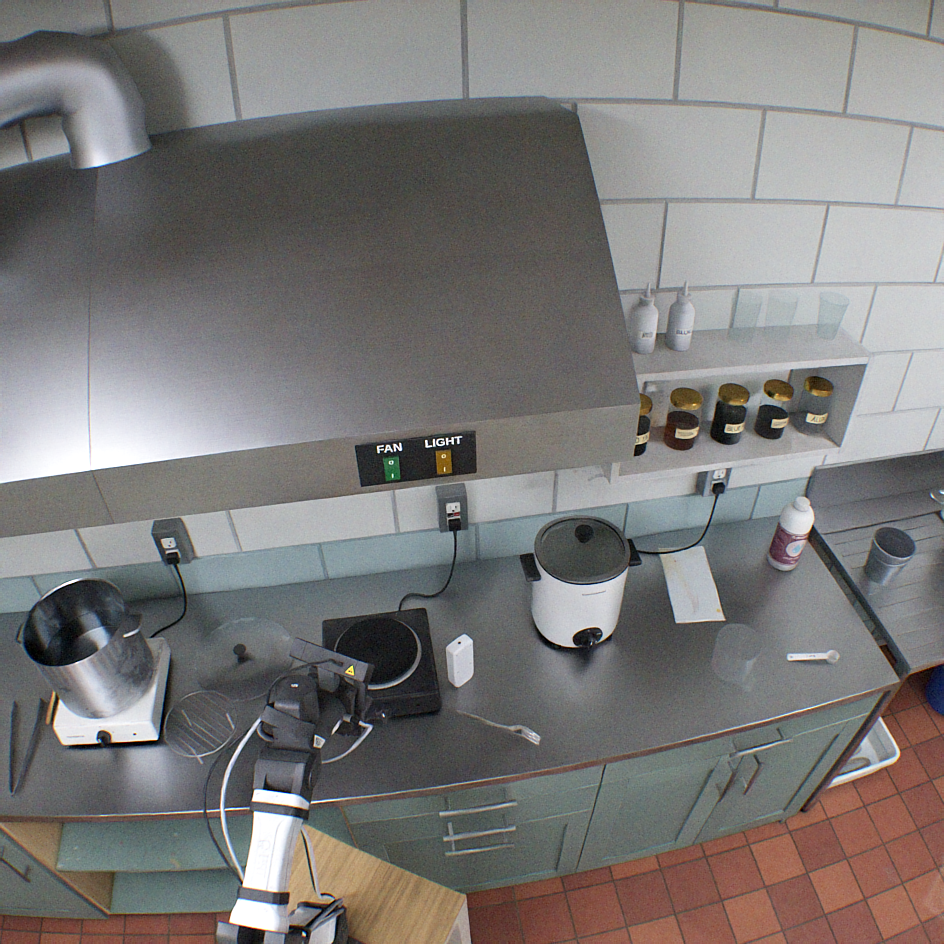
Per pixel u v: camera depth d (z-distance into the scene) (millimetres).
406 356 921
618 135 1239
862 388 1510
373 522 1739
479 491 1734
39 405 861
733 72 1181
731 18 1112
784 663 1557
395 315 929
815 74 1195
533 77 1148
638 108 1209
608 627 1594
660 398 1649
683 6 1092
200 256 916
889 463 1920
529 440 951
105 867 1550
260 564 1764
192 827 1665
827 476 1901
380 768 1388
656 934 1830
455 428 919
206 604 1744
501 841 1667
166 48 1001
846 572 1776
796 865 1957
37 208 904
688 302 1402
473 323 938
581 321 954
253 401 892
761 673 1539
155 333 893
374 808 1421
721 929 1821
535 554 1551
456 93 1147
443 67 1114
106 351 882
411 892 1163
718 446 1630
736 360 1434
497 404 923
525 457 969
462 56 1108
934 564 1786
